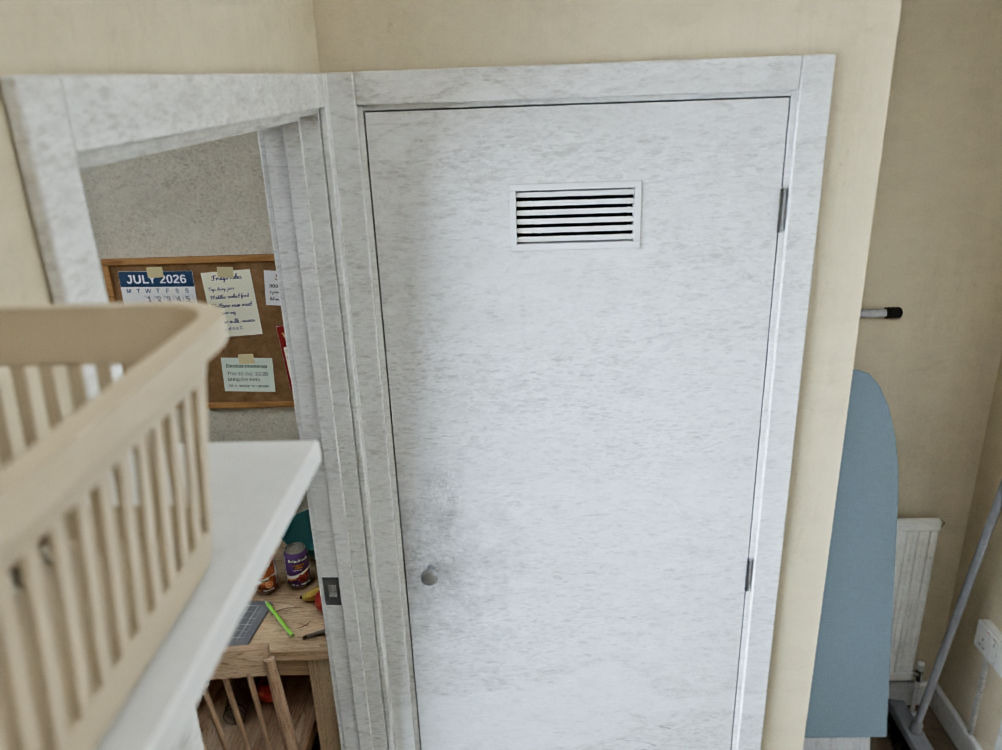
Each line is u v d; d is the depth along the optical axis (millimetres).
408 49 1393
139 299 2257
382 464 1669
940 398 2315
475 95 1404
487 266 1528
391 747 1910
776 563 1731
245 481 526
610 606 1800
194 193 2158
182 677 355
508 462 1677
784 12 1357
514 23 1374
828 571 2278
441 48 1391
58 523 271
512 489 1699
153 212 2179
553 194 1480
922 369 2284
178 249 2214
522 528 1733
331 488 1639
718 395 1611
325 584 1736
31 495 237
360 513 1671
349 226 1492
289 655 1958
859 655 2314
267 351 2304
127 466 319
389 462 1673
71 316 416
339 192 1470
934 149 2069
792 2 1351
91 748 305
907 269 2183
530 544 1747
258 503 498
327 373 1548
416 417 1645
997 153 2069
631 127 1431
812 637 1815
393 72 1394
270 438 2415
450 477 1693
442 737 1949
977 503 2401
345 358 1558
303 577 2178
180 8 834
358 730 1867
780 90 1390
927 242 2155
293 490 517
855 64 1383
